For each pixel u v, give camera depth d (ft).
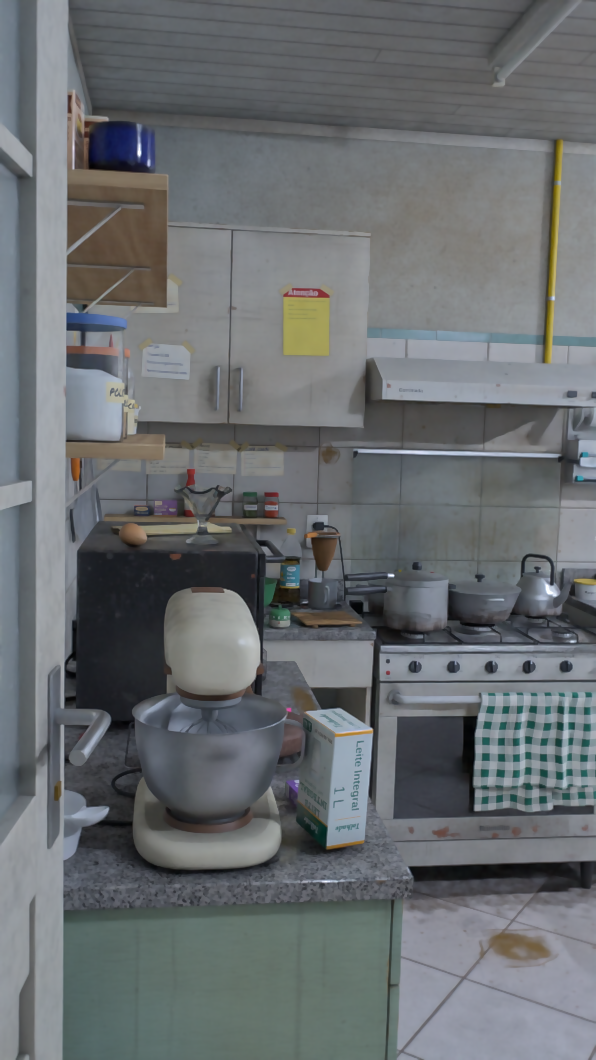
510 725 9.839
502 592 10.406
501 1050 7.757
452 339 11.544
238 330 10.248
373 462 11.498
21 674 3.146
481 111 10.504
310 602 10.994
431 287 11.456
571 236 11.608
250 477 11.412
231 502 11.414
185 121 10.898
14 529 3.042
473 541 11.839
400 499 11.669
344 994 4.351
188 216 11.020
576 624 11.104
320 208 11.199
